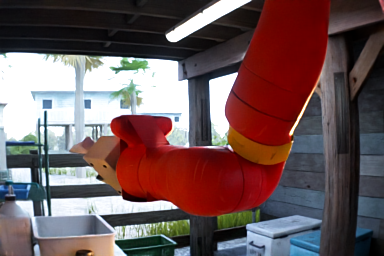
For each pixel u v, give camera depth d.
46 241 1.200
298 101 0.314
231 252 4.168
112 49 3.590
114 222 3.771
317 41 0.286
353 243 2.125
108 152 0.508
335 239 2.111
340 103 2.130
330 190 2.163
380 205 2.789
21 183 1.336
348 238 2.108
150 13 2.470
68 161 3.600
